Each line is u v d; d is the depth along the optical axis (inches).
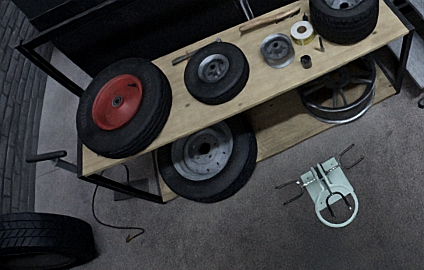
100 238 41.43
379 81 65.75
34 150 50.92
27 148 48.84
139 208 46.92
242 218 47.63
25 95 55.29
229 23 52.23
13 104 49.93
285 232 46.24
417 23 79.29
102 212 45.12
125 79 37.65
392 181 52.56
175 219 46.37
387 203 49.75
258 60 43.85
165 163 47.05
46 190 45.81
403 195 50.62
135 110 34.19
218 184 45.19
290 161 55.58
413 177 52.88
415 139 58.16
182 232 44.82
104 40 40.02
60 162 33.37
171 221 46.01
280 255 43.40
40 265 30.77
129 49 43.83
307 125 59.03
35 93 59.49
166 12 43.55
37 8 30.51
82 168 30.92
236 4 50.21
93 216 44.19
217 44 42.25
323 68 42.76
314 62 43.49
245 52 44.88
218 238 44.76
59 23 30.55
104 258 38.90
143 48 45.34
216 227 46.12
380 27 47.69
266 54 41.68
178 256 41.66
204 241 44.13
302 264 42.44
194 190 44.14
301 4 51.61
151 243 42.59
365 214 48.50
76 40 37.01
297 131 58.14
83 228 35.73
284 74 42.16
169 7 43.29
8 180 38.94
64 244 29.90
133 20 41.00
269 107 61.81
